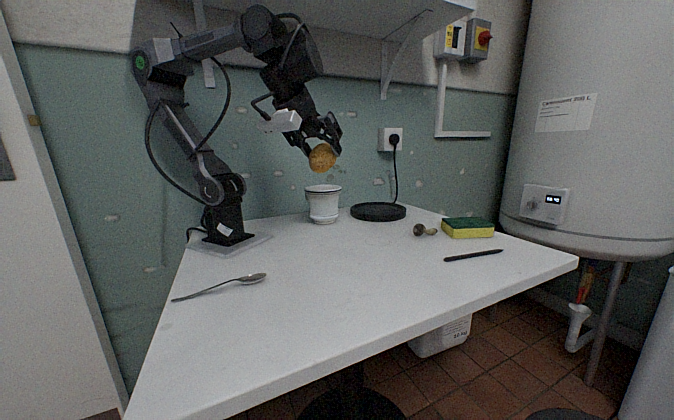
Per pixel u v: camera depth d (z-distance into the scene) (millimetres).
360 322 317
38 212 496
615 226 811
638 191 769
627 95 729
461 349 1186
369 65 844
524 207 970
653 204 769
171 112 528
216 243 560
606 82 749
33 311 529
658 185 754
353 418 710
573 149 832
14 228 487
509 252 510
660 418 769
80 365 587
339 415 891
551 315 1406
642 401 800
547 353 1154
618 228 809
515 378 1035
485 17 1007
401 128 907
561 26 818
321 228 683
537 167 933
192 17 618
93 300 588
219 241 565
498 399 952
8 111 448
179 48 479
